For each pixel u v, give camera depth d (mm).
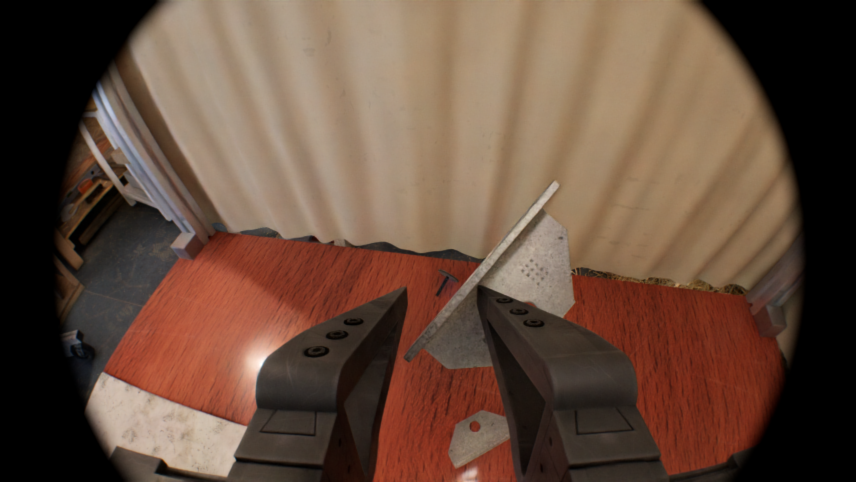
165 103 427
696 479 55
